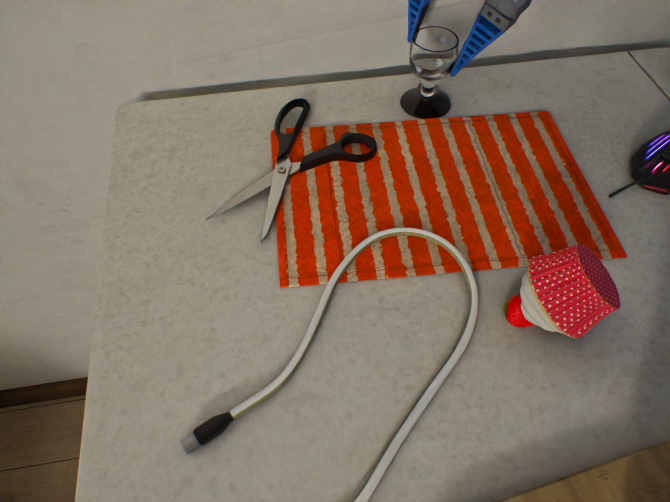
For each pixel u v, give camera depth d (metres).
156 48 0.623
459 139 0.588
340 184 0.546
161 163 0.568
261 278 0.480
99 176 0.750
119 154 0.576
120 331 0.448
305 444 0.392
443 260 0.489
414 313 0.459
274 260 0.492
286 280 0.476
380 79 0.657
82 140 0.701
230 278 0.480
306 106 0.604
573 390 0.418
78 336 1.036
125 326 0.451
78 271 0.893
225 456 0.387
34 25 0.580
